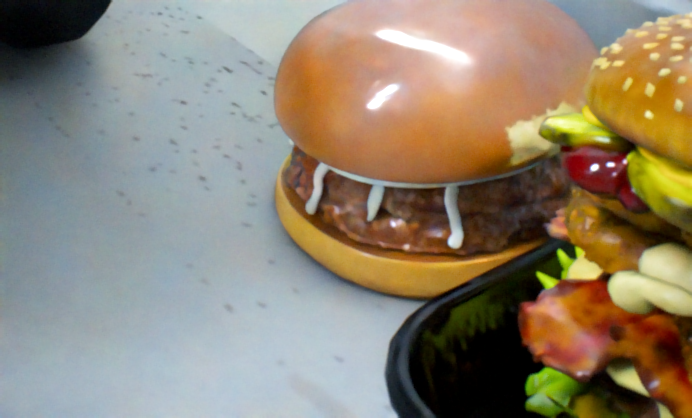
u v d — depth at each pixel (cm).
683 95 25.4
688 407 26.5
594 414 29.4
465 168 36.9
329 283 39.8
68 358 35.9
